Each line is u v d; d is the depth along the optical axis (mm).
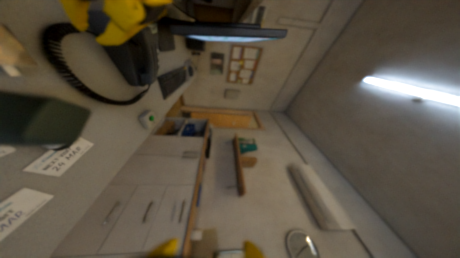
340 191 1674
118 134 329
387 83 1453
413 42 1323
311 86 2719
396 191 1345
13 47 134
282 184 1675
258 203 1439
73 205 235
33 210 180
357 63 1846
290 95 3193
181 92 859
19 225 169
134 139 397
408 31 1366
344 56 2051
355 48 1893
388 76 1494
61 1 98
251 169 1831
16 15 151
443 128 1103
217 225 1226
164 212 949
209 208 1345
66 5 101
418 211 1193
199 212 1304
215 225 1224
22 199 168
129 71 312
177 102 3009
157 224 884
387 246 1221
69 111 87
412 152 1262
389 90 1474
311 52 2385
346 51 2026
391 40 1497
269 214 1354
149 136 1648
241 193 1428
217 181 1618
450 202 1040
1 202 152
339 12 1933
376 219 1421
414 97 1257
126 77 328
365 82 1723
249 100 3295
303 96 2943
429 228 1126
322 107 2386
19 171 165
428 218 1136
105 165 298
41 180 187
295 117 3166
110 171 314
